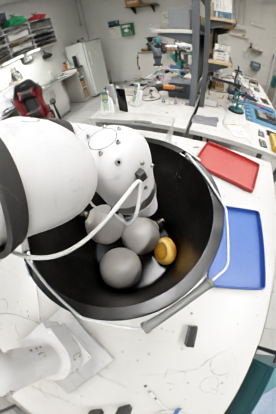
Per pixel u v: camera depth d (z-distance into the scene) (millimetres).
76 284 251
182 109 933
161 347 329
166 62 2408
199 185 267
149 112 937
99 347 326
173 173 327
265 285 350
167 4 1496
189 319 359
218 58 636
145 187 185
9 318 377
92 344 331
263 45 1492
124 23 2101
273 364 251
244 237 450
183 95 1000
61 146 83
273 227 453
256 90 1184
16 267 474
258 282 374
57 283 205
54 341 277
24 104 1810
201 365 287
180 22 522
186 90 957
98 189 171
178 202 361
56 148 80
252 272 392
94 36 2506
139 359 316
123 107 951
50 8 1272
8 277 455
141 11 1765
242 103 823
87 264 392
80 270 333
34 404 212
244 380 291
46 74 2290
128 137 145
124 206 204
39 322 352
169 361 305
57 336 289
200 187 265
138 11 1776
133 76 3317
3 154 53
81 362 297
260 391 196
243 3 907
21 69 1775
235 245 442
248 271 396
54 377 226
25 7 888
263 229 456
